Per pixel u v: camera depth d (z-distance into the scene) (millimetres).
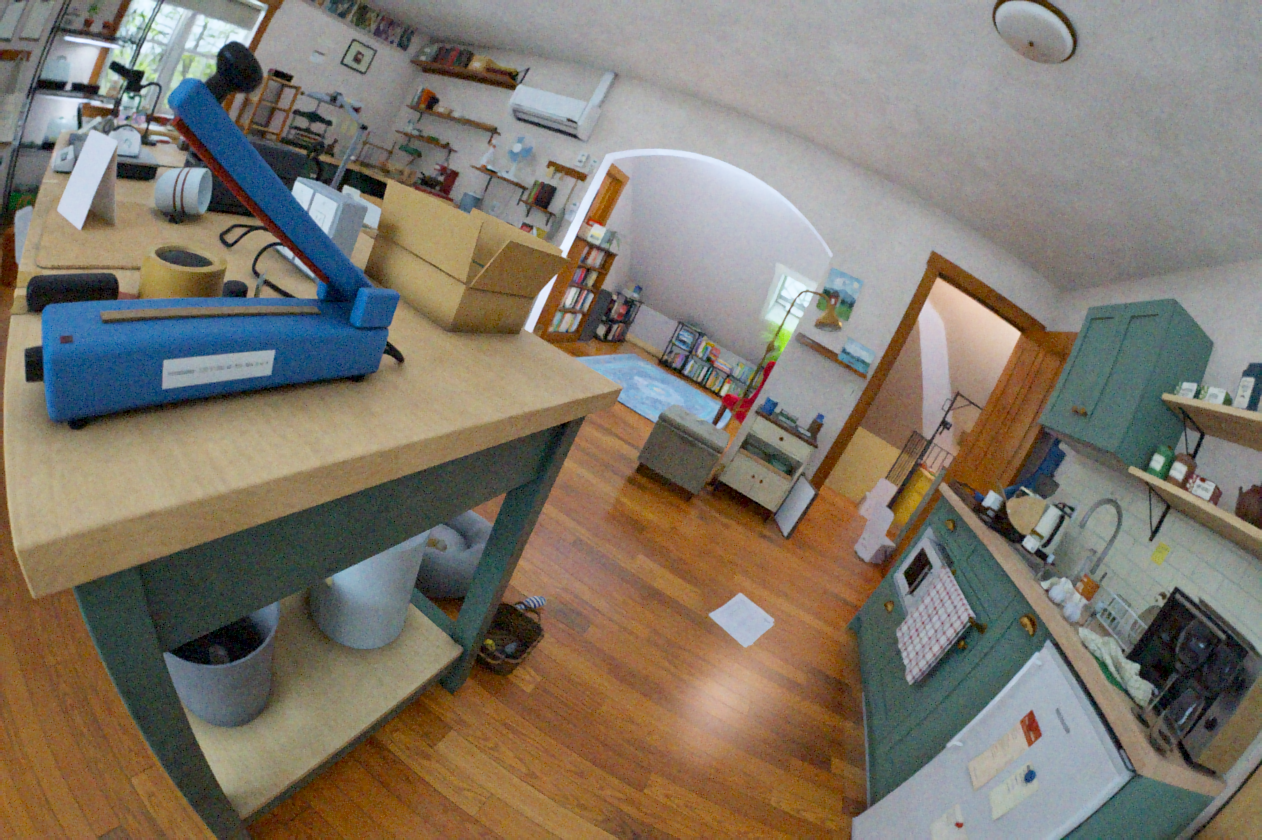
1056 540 1434
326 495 308
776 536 2918
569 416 693
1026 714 698
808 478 3251
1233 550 560
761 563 2486
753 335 5930
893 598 1895
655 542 2215
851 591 2623
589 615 1551
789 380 3226
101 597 149
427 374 515
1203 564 676
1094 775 394
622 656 1432
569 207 3613
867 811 961
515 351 752
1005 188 1912
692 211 4910
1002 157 1679
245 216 705
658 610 1745
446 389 505
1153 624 600
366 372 421
